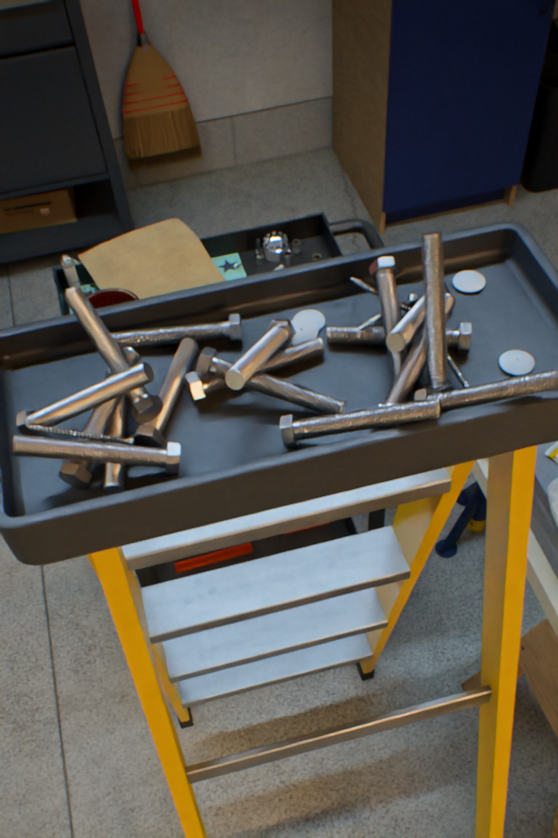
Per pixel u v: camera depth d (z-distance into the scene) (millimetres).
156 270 1454
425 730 1843
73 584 2115
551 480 1115
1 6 2119
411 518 953
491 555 618
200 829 743
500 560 600
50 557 452
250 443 473
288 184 3048
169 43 2713
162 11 2630
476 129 2597
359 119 2755
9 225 2764
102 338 462
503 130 2625
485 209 2896
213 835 1741
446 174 2703
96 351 524
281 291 535
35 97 2345
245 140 3051
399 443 449
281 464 438
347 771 1801
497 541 595
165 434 481
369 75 2550
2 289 2801
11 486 460
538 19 2361
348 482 466
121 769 1833
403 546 1043
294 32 2785
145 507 437
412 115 2503
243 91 2902
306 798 1773
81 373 514
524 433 471
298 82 2926
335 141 3105
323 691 1910
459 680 1906
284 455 440
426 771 1791
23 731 1897
